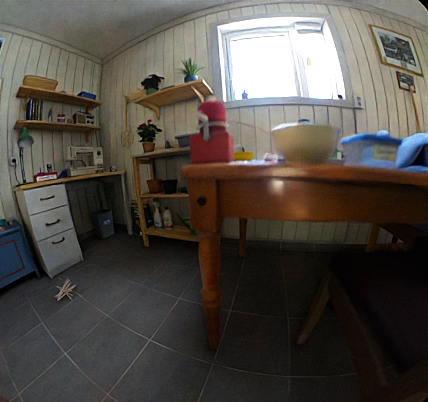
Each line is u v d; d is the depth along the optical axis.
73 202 1.442
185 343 0.534
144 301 0.774
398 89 0.572
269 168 0.258
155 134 1.290
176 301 0.787
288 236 1.226
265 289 0.836
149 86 1.149
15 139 0.765
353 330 0.190
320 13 0.605
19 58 0.522
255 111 1.087
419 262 0.202
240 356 0.461
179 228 1.468
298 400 0.242
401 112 0.622
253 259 1.165
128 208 1.766
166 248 1.403
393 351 0.086
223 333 0.582
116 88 1.457
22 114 0.768
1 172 0.688
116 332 0.549
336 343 0.404
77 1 0.450
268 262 1.104
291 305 0.684
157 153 1.141
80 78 1.235
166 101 1.231
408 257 0.239
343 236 1.054
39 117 0.849
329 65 0.837
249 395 0.301
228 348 0.504
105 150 1.710
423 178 0.143
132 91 1.392
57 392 0.191
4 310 0.402
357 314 0.201
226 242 1.423
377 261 0.277
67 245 0.982
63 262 0.932
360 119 0.806
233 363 0.434
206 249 0.377
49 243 0.836
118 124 1.548
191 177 0.313
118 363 0.401
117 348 0.468
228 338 0.553
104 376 0.330
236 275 0.998
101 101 1.571
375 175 0.190
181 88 1.016
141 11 0.813
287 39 0.898
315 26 0.712
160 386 0.339
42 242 0.784
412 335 0.078
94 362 0.375
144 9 0.796
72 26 0.689
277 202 0.310
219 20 0.925
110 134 1.622
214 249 0.380
